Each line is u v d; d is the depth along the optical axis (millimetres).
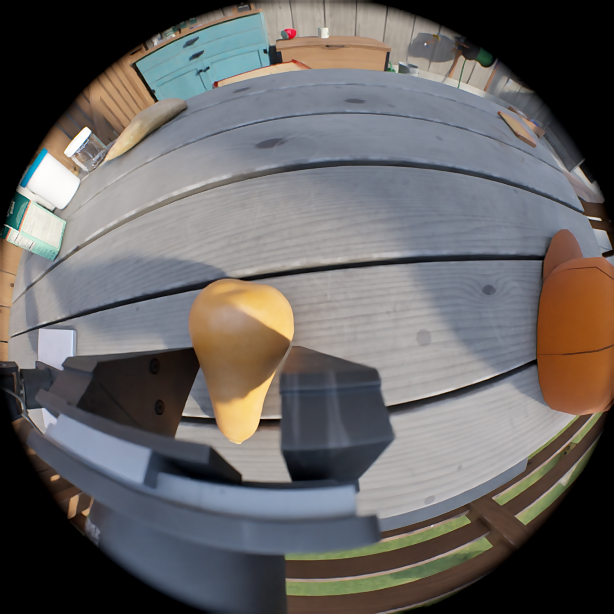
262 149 205
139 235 197
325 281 172
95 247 205
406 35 719
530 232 167
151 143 239
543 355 133
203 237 187
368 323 164
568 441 384
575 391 86
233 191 195
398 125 204
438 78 1176
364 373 52
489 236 170
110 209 216
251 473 148
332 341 164
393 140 198
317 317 168
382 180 186
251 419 131
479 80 963
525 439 129
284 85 241
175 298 179
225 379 113
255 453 152
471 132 202
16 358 201
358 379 50
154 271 186
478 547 556
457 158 190
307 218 183
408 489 136
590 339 74
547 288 143
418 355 157
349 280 171
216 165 206
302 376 51
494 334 154
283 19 647
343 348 162
